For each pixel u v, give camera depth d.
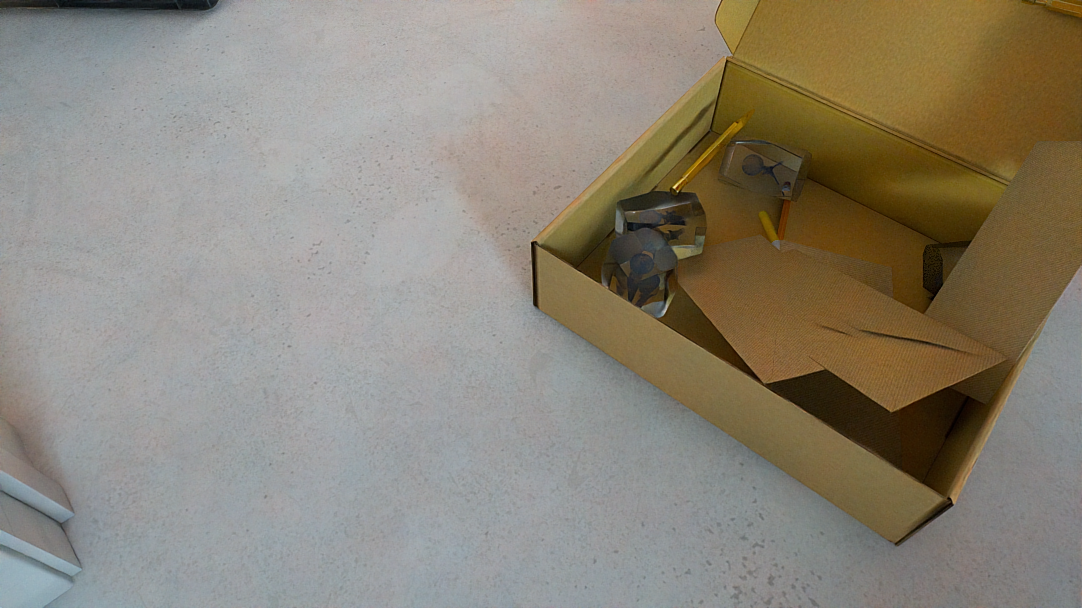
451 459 0.600
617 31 0.920
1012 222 0.597
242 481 0.593
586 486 0.585
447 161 0.795
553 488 0.584
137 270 0.718
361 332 0.672
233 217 0.755
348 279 0.707
